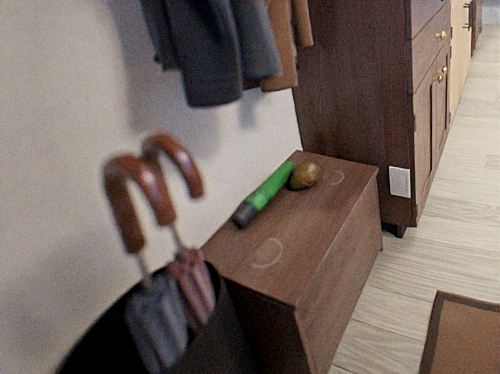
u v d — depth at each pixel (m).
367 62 0.956
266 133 0.955
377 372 0.738
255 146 0.907
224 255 0.660
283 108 1.037
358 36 0.939
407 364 0.752
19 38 0.407
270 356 0.678
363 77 0.975
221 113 0.779
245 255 0.664
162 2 0.454
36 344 0.459
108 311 0.493
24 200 0.424
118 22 0.521
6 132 0.404
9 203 0.413
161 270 0.553
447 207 1.308
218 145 0.768
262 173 0.936
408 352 0.778
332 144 1.095
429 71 1.139
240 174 0.844
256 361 0.711
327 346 0.710
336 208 0.819
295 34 0.843
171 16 0.447
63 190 0.458
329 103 1.043
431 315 0.863
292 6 0.822
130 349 0.531
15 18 0.403
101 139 0.501
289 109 1.069
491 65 2.802
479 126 1.902
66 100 0.454
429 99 1.208
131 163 0.293
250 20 0.517
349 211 0.809
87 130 0.482
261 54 0.529
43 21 0.426
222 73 0.493
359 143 1.058
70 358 0.447
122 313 0.512
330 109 1.049
